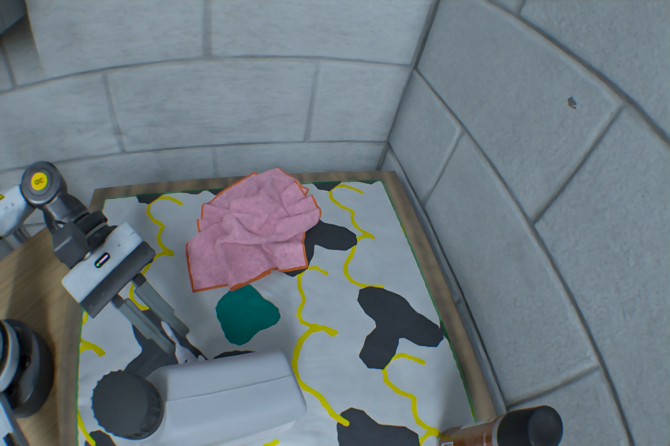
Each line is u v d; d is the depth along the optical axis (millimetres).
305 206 583
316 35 533
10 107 429
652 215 223
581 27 261
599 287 288
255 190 557
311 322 473
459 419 410
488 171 464
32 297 429
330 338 462
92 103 505
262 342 440
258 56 542
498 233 454
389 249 580
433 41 547
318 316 480
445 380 446
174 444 168
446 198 578
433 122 591
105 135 569
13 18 286
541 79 338
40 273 459
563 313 339
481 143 470
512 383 421
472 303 521
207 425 177
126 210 529
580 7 253
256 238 504
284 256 516
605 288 280
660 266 215
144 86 519
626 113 237
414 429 395
